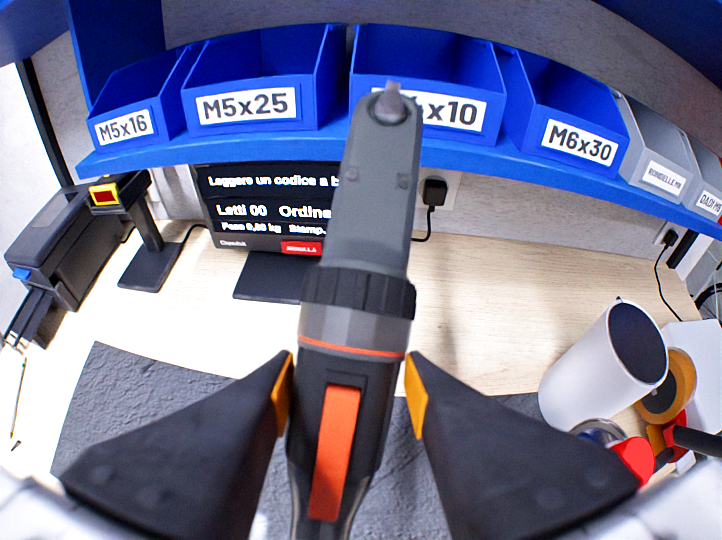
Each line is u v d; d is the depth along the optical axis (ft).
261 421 0.208
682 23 0.354
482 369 1.226
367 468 0.261
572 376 0.890
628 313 0.795
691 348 0.928
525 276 1.612
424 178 1.539
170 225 1.843
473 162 0.707
